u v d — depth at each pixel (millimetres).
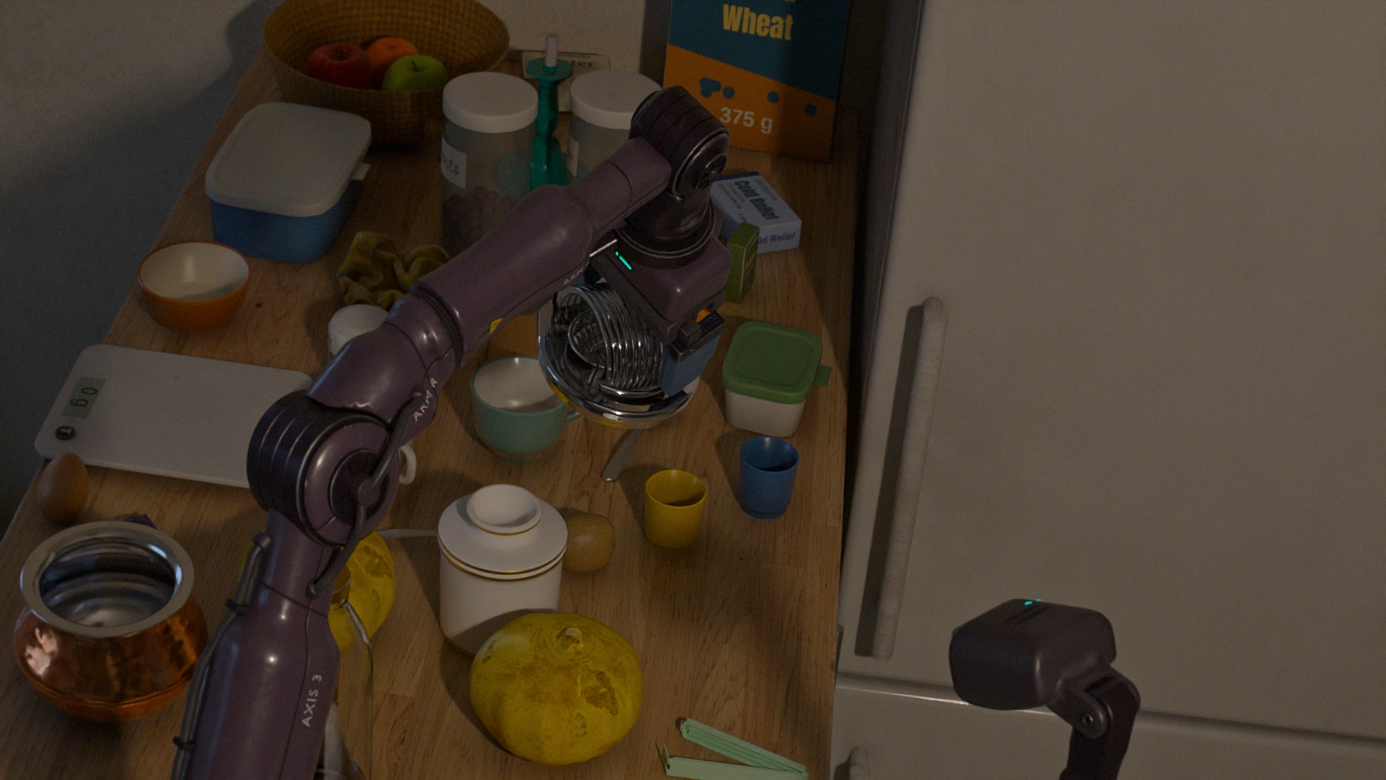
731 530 2020
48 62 2741
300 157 2326
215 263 2217
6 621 1811
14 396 2980
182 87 2747
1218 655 2234
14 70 2749
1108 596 2208
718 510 2041
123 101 2761
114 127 2779
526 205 1382
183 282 2216
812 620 1933
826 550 2012
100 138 2788
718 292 1547
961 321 2074
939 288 2059
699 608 1929
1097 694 1235
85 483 1910
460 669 1833
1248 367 2077
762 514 2035
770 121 2562
